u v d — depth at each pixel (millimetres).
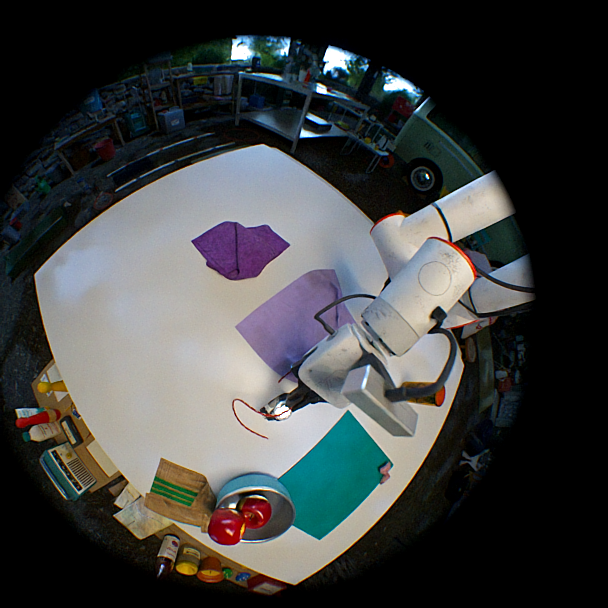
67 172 1337
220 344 382
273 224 484
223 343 383
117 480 726
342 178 1763
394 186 2021
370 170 2022
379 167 2160
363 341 186
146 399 329
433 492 885
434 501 850
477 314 234
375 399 107
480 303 225
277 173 561
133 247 412
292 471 321
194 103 1596
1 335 752
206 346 376
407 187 2170
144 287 390
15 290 887
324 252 482
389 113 2496
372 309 187
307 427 357
